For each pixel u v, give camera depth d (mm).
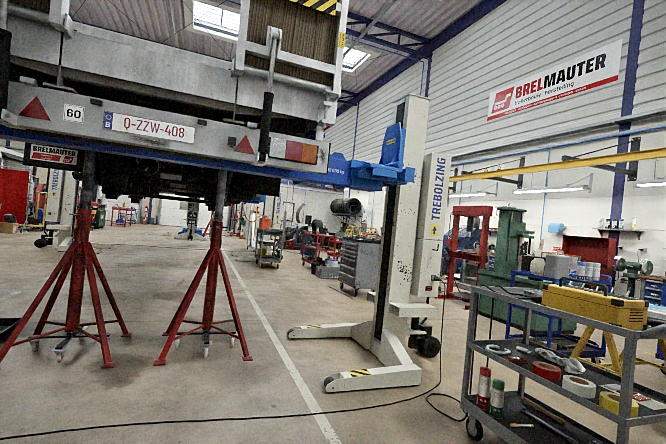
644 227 6092
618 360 2735
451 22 11417
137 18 13354
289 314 4402
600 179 6824
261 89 2468
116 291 4702
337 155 2994
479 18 10347
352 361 3088
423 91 12811
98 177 3688
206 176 3780
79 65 2087
